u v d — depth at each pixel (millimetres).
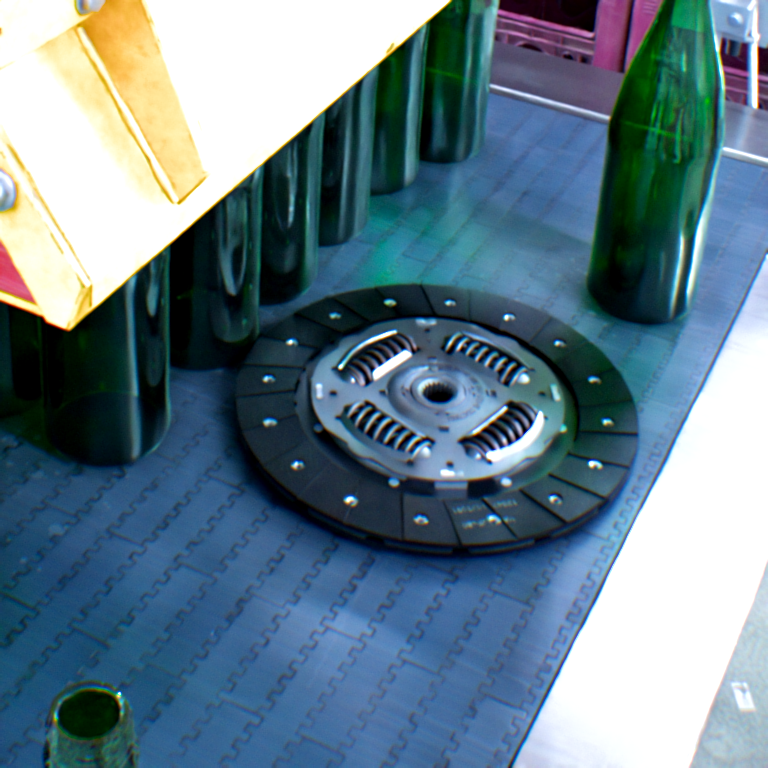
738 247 1296
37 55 577
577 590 936
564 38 2439
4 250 575
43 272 568
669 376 1133
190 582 927
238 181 653
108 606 905
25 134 560
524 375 1089
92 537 956
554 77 1566
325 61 716
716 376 1136
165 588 921
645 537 980
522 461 1012
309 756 817
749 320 1202
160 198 603
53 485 996
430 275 1237
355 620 906
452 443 1023
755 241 1306
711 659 891
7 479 998
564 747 830
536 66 1587
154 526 968
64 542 951
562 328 1155
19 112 561
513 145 1435
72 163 573
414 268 1245
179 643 883
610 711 853
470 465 1004
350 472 1006
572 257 1271
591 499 988
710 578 950
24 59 571
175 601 912
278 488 991
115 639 883
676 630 910
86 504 982
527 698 859
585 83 1558
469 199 1345
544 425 1044
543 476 1006
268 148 671
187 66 640
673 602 930
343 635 895
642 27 2359
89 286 563
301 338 1127
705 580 948
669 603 930
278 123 674
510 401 1067
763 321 1201
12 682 850
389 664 877
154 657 873
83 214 569
